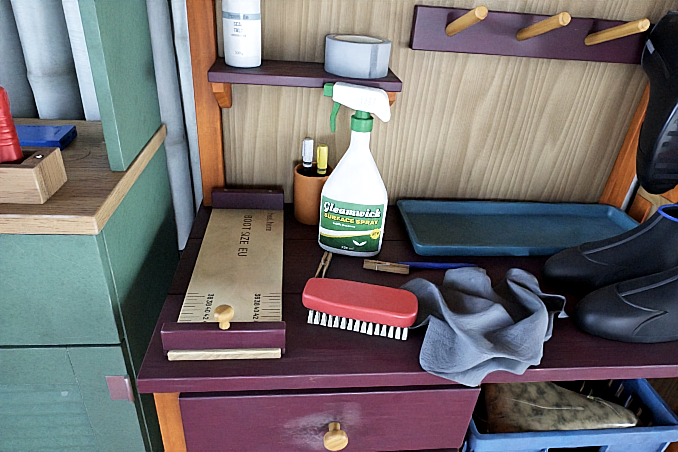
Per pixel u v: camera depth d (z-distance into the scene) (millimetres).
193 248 721
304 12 708
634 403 797
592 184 924
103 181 574
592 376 569
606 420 692
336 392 541
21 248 517
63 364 613
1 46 722
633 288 617
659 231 677
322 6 706
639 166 748
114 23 560
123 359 619
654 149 710
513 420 696
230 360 527
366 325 596
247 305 595
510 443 667
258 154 820
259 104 774
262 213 813
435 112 813
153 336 550
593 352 584
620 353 586
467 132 839
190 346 516
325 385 528
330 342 564
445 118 821
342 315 568
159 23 730
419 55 759
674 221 666
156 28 731
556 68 794
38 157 515
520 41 743
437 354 551
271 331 517
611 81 816
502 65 782
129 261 628
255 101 771
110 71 550
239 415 542
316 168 828
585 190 930
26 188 500
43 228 499
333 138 819
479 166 877
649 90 746
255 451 581
